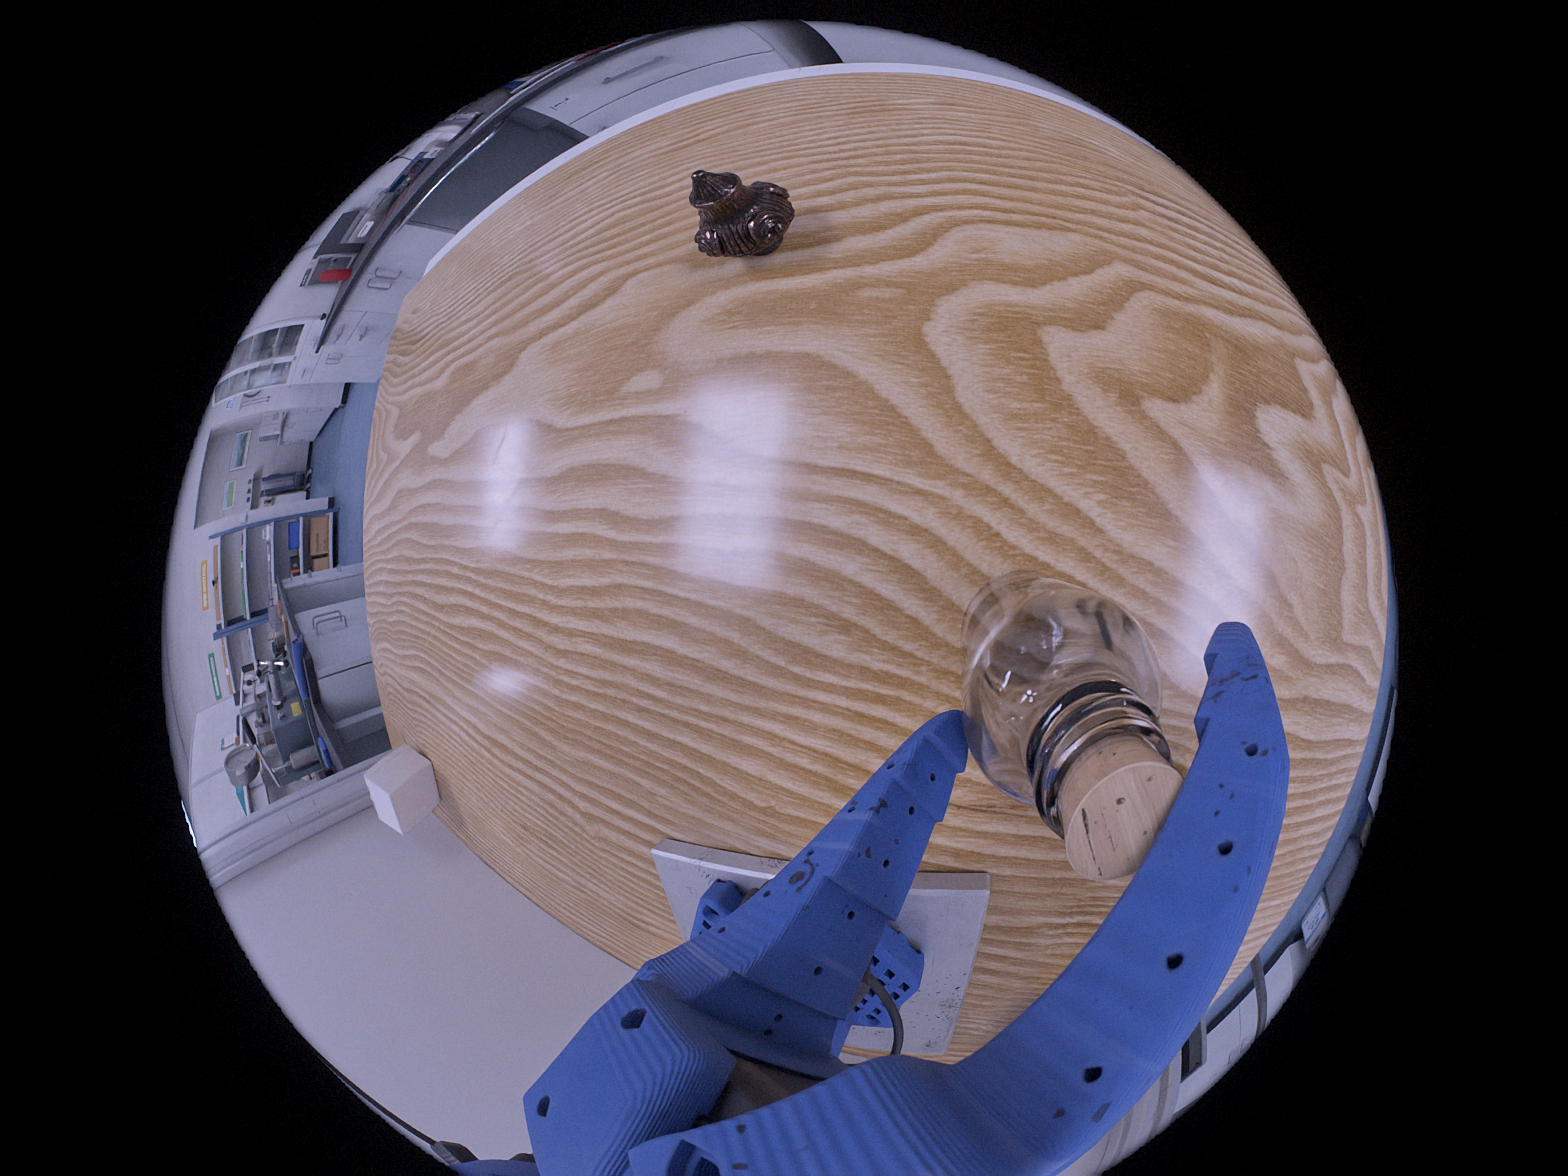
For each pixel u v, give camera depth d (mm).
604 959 259
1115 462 99
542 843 255
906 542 131
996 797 136
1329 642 62
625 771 199
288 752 528
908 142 83
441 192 380
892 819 67
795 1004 51
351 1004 101
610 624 182
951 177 85
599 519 173
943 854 148
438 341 211
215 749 585
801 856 69
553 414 173
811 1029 50
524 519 193
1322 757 65
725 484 149
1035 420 107
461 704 260
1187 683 101
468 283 189
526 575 199
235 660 1552
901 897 63
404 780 280
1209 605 93
